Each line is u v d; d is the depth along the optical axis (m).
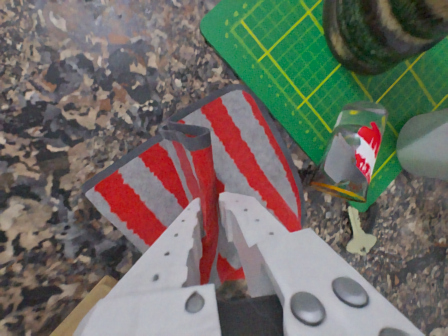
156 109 0.147
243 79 0.156
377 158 0.188
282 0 0.157
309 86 0.168
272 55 0.159
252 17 0.153
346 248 0.188
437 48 0.192
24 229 0.136
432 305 0.222
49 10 0.129
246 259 0.073
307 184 0.178
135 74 0.142
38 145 0.133
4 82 0.127
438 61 0.193
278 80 0.162
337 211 0.187
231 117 0.157
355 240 0.188
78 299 0.146
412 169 0.187
